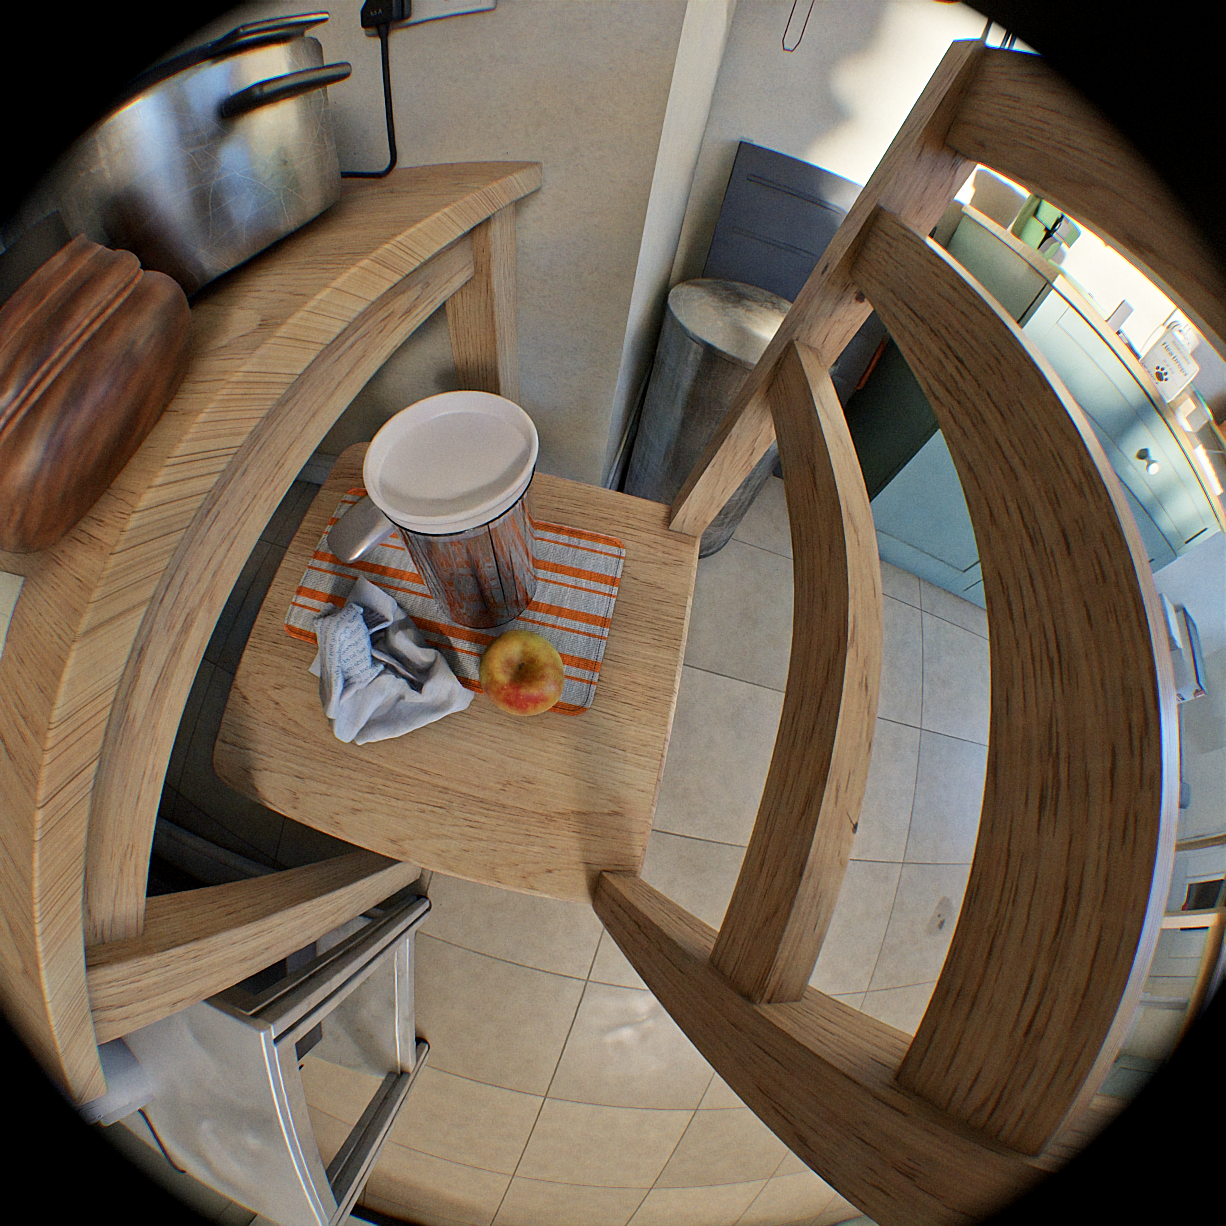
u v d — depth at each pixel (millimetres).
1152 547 443
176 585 155
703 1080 559
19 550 67
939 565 877
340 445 823
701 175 562
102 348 64
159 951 114
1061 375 349
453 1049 554
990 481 96
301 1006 222
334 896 356
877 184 118
